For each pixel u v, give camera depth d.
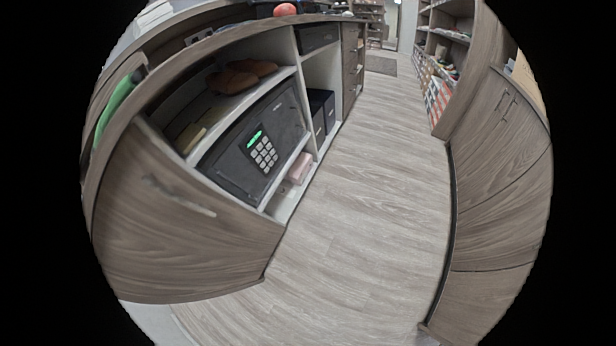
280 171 0.574
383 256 0.645
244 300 0.563
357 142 1.106
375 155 1.015
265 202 0.513
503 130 0.255
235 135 0.316
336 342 0.385
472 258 0.302
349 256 0.679
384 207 0.799
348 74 0.841
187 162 0.206
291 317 0.505
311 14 0.273
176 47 0.252
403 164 0.939
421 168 0.897
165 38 0.153
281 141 0.514
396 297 0.493
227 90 0.316
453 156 0.786
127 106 0.051
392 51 3.045
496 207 0.266
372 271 0.611
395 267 0.595
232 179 0.351
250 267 0.476
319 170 1.009
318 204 0.873
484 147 0.424
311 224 0.809
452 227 0.612
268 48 0.363
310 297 0.573
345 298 0.549
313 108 0.826
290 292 0.597
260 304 0.553
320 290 0.592
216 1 0.175
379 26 2.511
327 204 0.865
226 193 0.319
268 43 0.344
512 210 0.159
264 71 0.345
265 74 0.352
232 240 0.350
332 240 0.742
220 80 0.309
